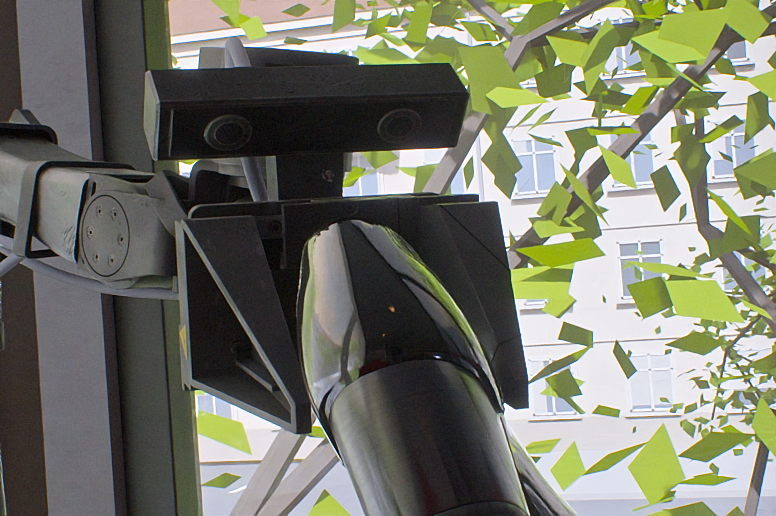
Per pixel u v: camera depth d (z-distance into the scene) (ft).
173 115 1.569
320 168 1.691
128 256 1.996
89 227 2.078
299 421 1.322
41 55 4.667
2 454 4.677
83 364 4.596
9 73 4.701
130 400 4.634
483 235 1.552
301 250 1.600
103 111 4.686
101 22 4.696
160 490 4.595
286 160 1.674
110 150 4.676
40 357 4.643
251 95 1.596
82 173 2.150
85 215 2.084
